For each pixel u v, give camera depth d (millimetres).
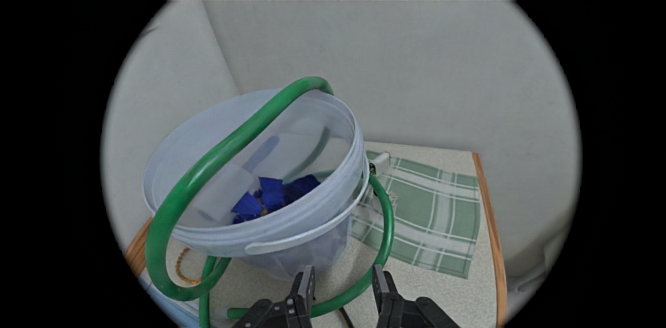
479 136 401
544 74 281
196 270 280
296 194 282
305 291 133
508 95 327
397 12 286
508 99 332
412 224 312
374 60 349
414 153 426
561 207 473
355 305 239
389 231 252
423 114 401
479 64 307
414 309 118
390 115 422
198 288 178
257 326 101
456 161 400
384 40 321
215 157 124
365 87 391
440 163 399
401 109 405
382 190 284
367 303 239
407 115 412
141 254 275
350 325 209
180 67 327
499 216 567
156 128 305
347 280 262
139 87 266
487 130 386
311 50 363
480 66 309
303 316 104
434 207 330
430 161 406
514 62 287
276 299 249
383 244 248
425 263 267
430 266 264
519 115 345
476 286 238
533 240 614
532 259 712
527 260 725
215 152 125
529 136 367
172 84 319
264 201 290
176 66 319
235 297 252
